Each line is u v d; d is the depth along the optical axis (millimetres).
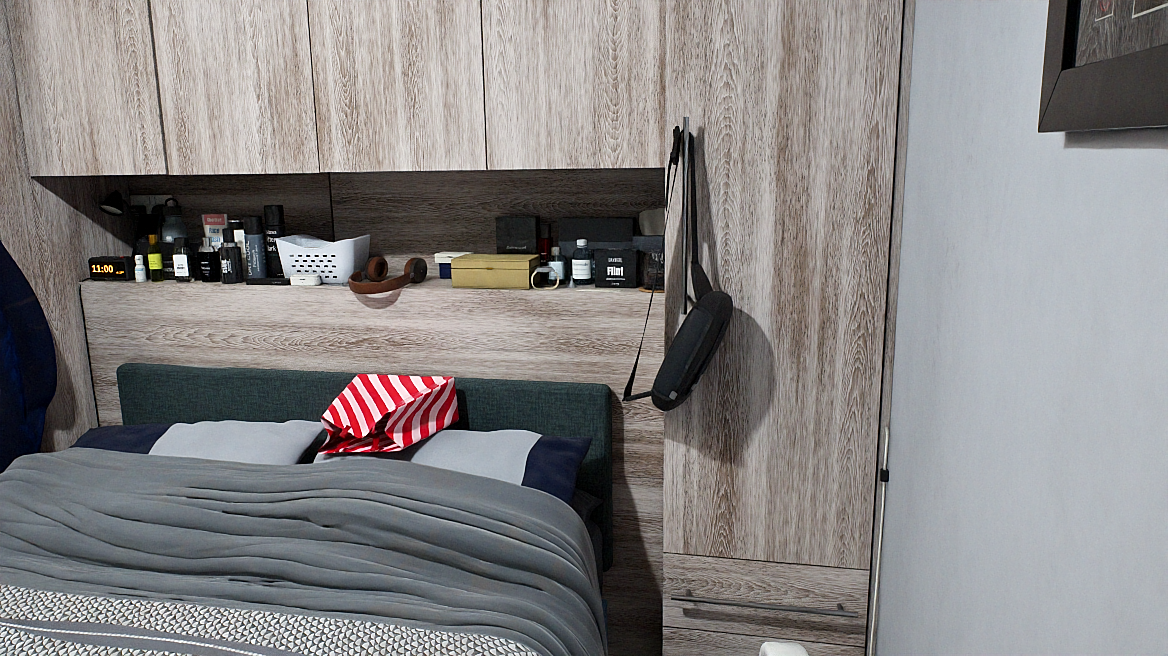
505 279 2085
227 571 1686
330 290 2180
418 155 1935
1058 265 762
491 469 1837
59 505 1838
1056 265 767
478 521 1659
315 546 1686
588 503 1975
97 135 2111
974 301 1058
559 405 2034
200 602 1610
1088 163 698
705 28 1621
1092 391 676
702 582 1853
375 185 2347
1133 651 589
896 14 1543
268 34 1957
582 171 2211
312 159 1995
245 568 1675
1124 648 603
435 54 1879
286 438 2028
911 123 1549
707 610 1864
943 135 1269
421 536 1632
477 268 2096
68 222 2310
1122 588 610
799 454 1748
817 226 1649
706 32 1622
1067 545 720
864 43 1565
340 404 1968
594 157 1847
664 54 1771
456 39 1862
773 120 1628
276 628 1494
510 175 2256
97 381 2401
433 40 1874
